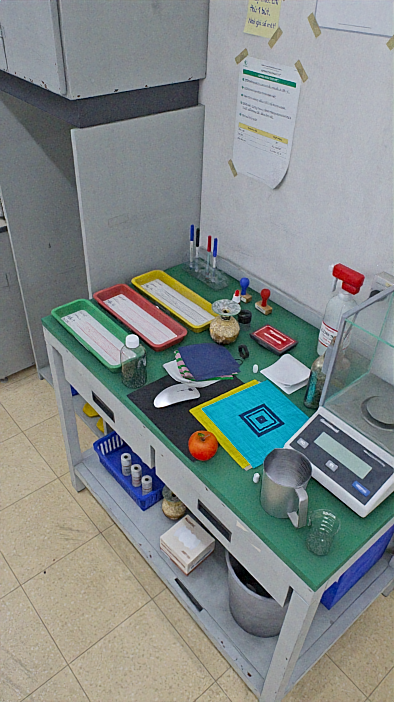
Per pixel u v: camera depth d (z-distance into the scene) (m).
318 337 1.454
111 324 1.430
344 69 1.156
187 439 1.153
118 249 1.586
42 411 2.280
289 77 1.270
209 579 1.552
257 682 1.344
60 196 2.018
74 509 1.907
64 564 1.743
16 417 2.249
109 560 1.759
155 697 1.452
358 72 1.134
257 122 1.400
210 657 1.535
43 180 1.940
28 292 2.144
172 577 1.553
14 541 1.803
